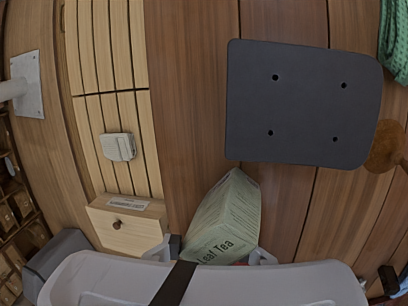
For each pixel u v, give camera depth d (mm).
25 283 1047
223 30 163
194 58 178
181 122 205
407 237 186
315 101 131
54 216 1696
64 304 74
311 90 129
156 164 599
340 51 114
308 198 203
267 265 123
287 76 130
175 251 159
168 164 227
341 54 114
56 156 1338
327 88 126
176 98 197
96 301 87
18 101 1243
